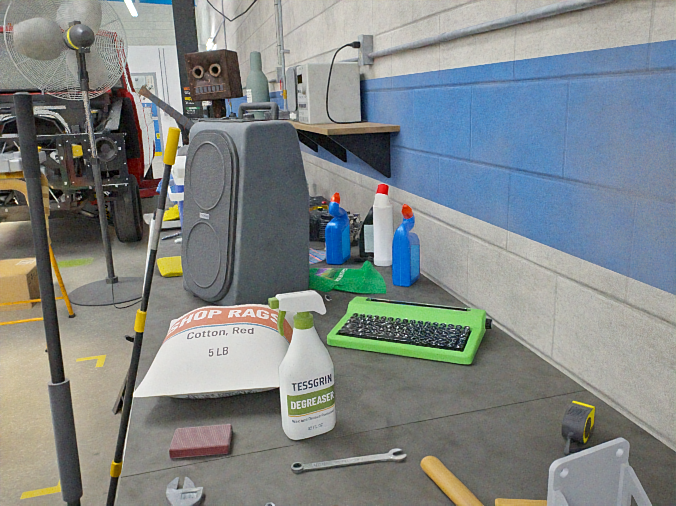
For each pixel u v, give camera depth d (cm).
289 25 378.9
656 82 93.3
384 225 199.2
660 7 91.0
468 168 158.3
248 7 525.7
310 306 97.8
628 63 98.6
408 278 179.3
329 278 190.4
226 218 155.7
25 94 135.5
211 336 117.9
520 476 89.6
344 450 97.8
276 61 441.4
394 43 202.1
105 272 501.5
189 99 697.9
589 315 115.1
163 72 1282.2
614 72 102.0
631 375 105.4
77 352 339.6
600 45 104.7
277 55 434.5
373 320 143.9
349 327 141.2
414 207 199.3
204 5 1277.5
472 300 163.9
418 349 130.2
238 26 668.7
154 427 106.7
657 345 98.6
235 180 152.9
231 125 157.1
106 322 385.2
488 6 140.1
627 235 102.9
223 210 156.6
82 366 321.1
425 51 177.8
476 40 147.3
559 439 98.7
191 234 169.6
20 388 298.2
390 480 89.7
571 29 111.8
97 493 215.1
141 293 434.3
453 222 170.7
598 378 114.4
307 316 98.2
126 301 423.2
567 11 110.2
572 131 114.6
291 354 98.7
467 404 110.9
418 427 103.8
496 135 142.5
